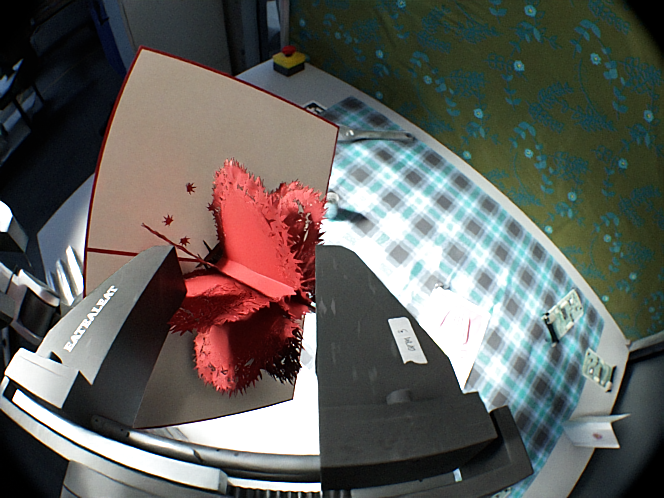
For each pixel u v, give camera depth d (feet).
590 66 0.844
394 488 0.168
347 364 0.217
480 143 1.881
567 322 1.582
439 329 1.535
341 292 0.294
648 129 0.728
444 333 1.527
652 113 0.645
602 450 1.503
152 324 0.290
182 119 0.488
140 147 0.440
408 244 1.752
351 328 0.251
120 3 2.004
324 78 2.422
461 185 1.996
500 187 2.000
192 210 0.547
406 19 1.524
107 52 5.320
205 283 0.452
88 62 7.125
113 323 0.227
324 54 2.300
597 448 1.608
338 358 0.222
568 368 1.451
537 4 0.823
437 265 1.709
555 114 1.255
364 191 1.887
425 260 1.717
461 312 1.577
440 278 1.671
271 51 4.759
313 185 0.758
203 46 3.784
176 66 0.449
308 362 1.426
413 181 1.961
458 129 1.946
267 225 0.382
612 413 1.786
